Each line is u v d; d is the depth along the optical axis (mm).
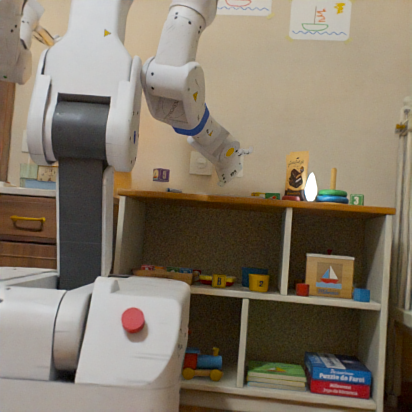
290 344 1975
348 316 1961
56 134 1225
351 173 2012
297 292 1695
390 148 2004
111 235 1393
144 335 955
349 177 2012
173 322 968
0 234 1729
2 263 1720
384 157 2004
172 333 958
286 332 1979
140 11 2131
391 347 1886
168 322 968
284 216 1790
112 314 974
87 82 1256
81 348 967
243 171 2052
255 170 2048
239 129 2064
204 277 1845
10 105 2125
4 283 1064
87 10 1287
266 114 2057
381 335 1634
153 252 2045
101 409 910
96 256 1325
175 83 1276
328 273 1744
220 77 2083
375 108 2019
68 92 1252
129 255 1848
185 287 1296
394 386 1878
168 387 935
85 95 1257
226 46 2089
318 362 1729
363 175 2007
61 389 914
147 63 1305
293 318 1980
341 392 1669
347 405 1632
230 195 1714
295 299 1666
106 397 912
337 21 2051
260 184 2043
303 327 1974
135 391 911
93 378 917
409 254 1745
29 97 2154
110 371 923
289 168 1880
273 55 2069
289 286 1988
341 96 2034
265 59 2071
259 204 1690
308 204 1674
